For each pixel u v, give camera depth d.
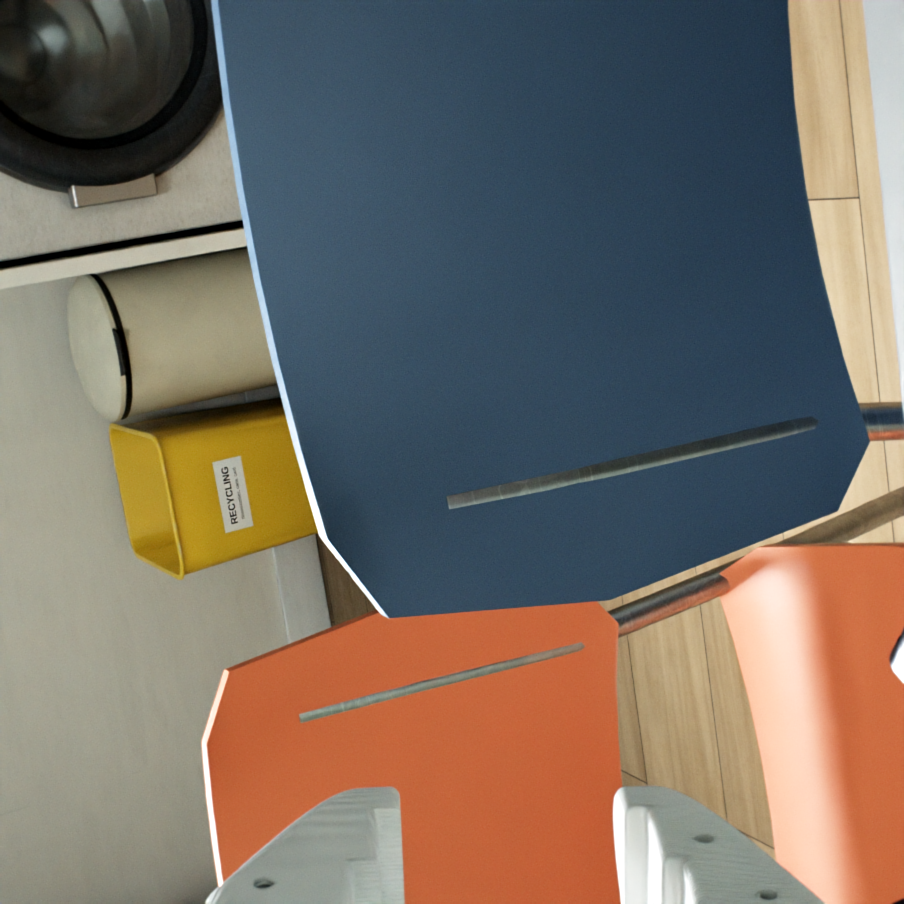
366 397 0.720
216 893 0.130
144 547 2.947
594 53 0.735
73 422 2.925
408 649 0.995
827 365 0.781
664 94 0.750
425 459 0.726
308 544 3.141
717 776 2.044
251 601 3.114
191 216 2.370
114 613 2.996
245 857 1.000
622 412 0.753
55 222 2.283
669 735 2.127
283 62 0.693
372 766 1.012
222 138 2.378
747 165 0.769
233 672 0.959
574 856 1.071
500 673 1.024
